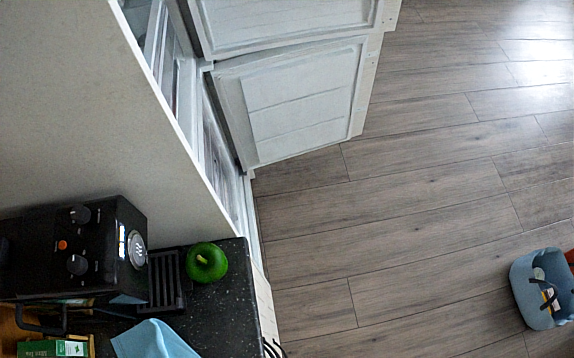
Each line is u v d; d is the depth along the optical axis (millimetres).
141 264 475
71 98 301
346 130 1568
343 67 1153
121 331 642
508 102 2040
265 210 1742
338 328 1472
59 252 411
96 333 638
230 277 696
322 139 1523
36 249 412
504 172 1805
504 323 1435
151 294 646
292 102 1232
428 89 2087
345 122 1506
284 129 1361
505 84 2113
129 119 350
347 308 1512
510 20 2455
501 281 1529
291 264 1614
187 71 914
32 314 617
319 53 1089
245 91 1100
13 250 423
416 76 2139
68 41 244
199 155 854
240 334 643
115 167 424
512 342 1390
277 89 1144
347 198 1761
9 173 378
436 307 1494
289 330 1474
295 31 950
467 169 1820
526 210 1695
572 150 1865
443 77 2136
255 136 1336
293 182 1810
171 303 638
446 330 1442
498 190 1755
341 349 1429
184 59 934
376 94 2070
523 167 1817
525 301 1377
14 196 429
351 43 1087
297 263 1615
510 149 1874
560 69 2200
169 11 805
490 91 2082
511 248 1603
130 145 390
